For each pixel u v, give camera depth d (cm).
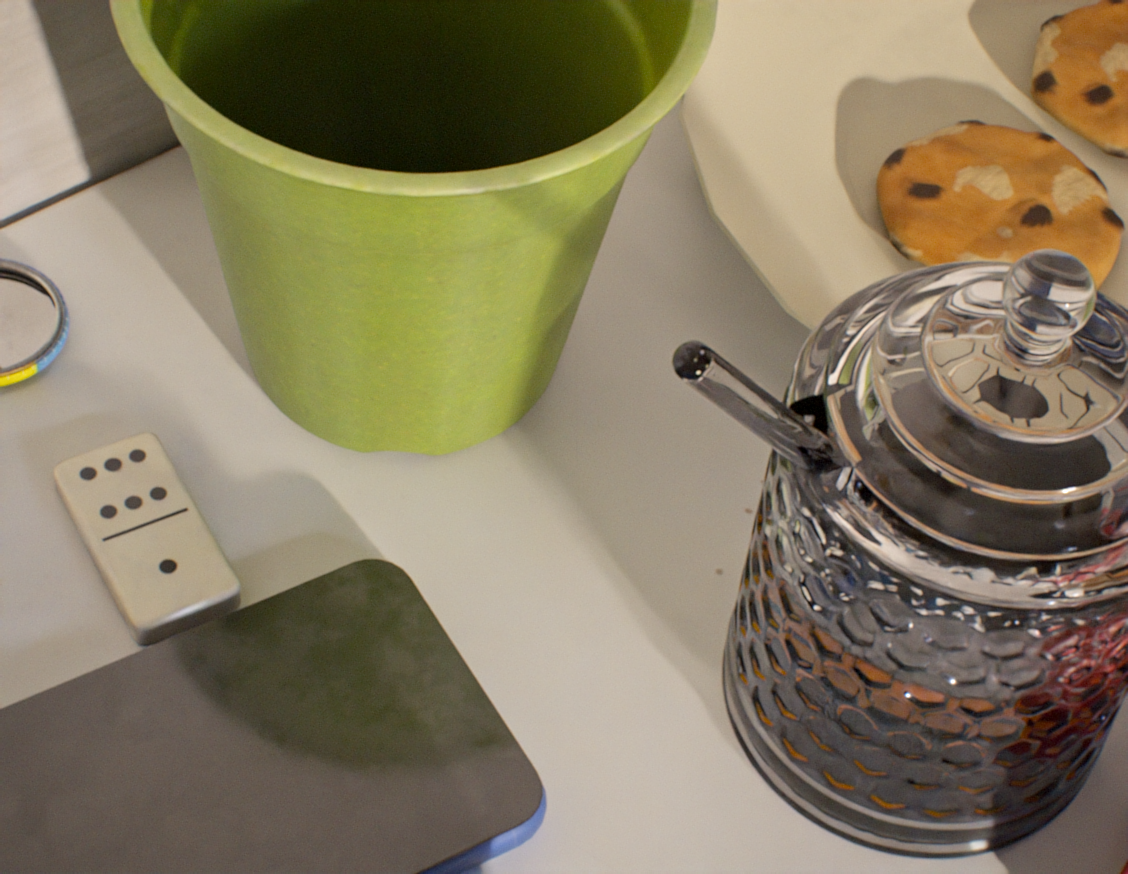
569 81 54.8
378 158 58.1
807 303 56.9
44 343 56.5
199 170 49.8
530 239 48.8
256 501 54.4
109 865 47.7
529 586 53.6
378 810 48.9
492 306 50.4
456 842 48.6
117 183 59.9
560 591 53.5
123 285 57.9
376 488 54.9
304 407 54.5
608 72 53.4
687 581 54.0
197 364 56.6
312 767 49.3
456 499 54.8
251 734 49.7
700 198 61.1
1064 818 51.0
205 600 51.7
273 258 49.7
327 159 57.5
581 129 55.0
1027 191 60.3
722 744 51.5
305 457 55.2
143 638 51.5
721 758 51.3
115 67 58.1
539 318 52.1
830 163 61.2
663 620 53.3
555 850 49.6
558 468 55.6
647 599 53.6
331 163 45.5
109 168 60.3
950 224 59.2
